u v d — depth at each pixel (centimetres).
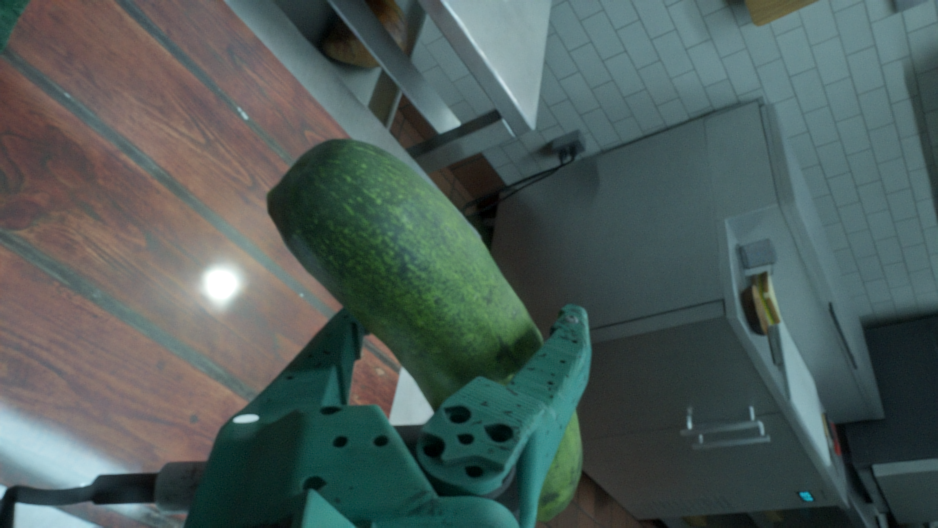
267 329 41.5
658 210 197.1
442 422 14.1
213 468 14.1
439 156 66.4
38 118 33.1
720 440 203.9
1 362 29.0
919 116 202.9
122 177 36.0
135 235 35.8
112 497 14.6
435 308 16.9
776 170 181.9
